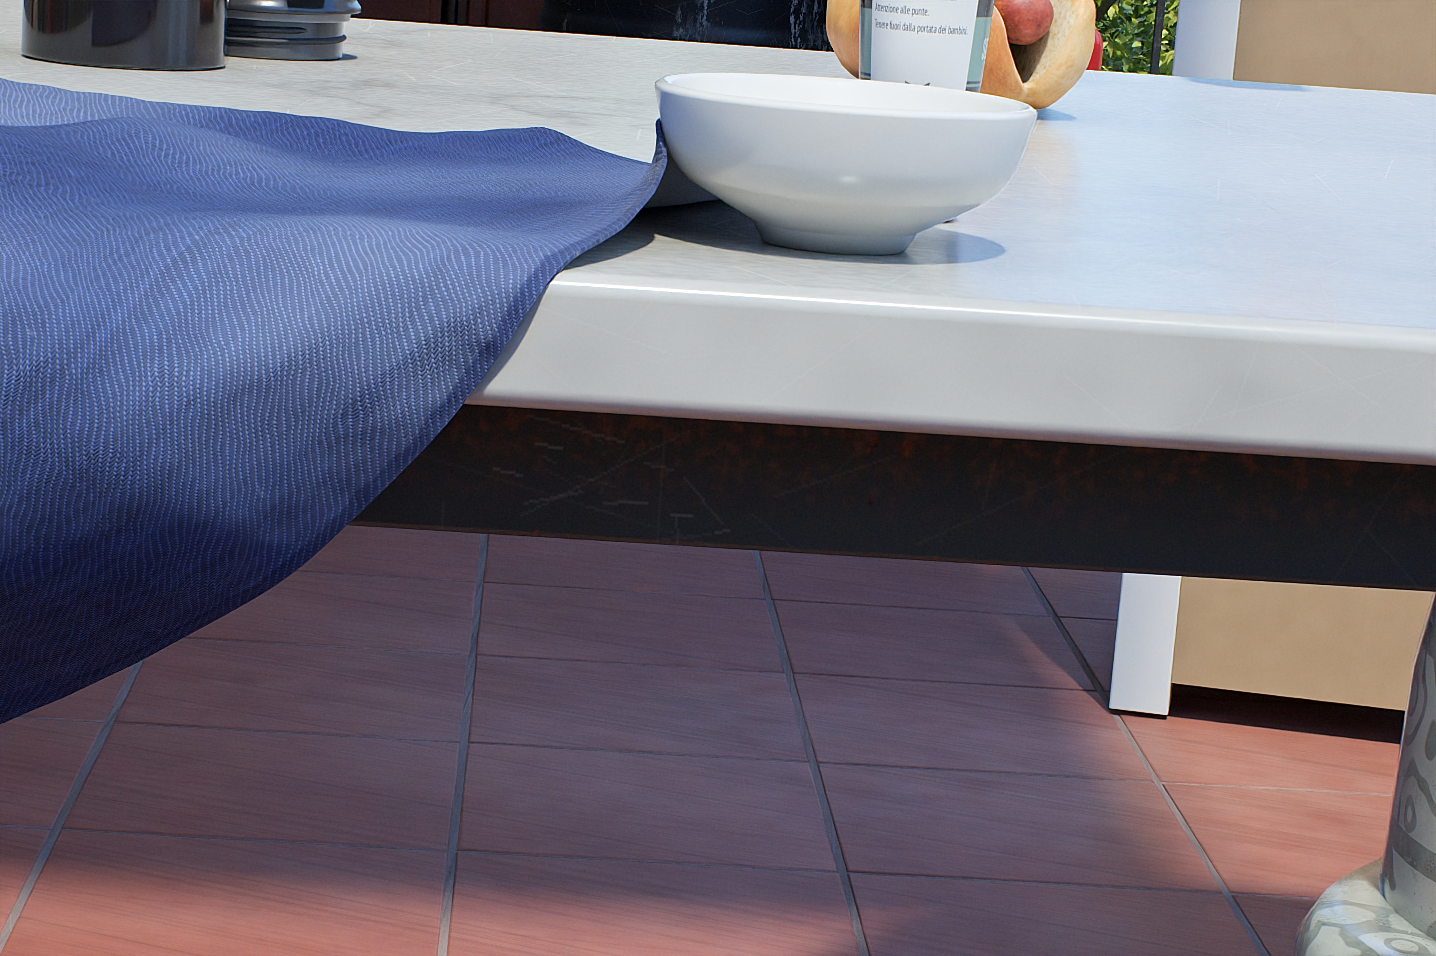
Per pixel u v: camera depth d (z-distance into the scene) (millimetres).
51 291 664
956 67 818
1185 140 1138
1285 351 698
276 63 1178
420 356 685
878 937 2612
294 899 2599
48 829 2731
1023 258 771
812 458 757
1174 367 697
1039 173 981
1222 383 699
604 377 692
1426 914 1888
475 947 2520
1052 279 737
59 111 874
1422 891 1892
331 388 680
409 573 3737
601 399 693
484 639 3462
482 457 753
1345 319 706
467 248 692
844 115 719
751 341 692
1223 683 3321
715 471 756
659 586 3765
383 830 2791
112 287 671
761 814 2917
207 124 877
